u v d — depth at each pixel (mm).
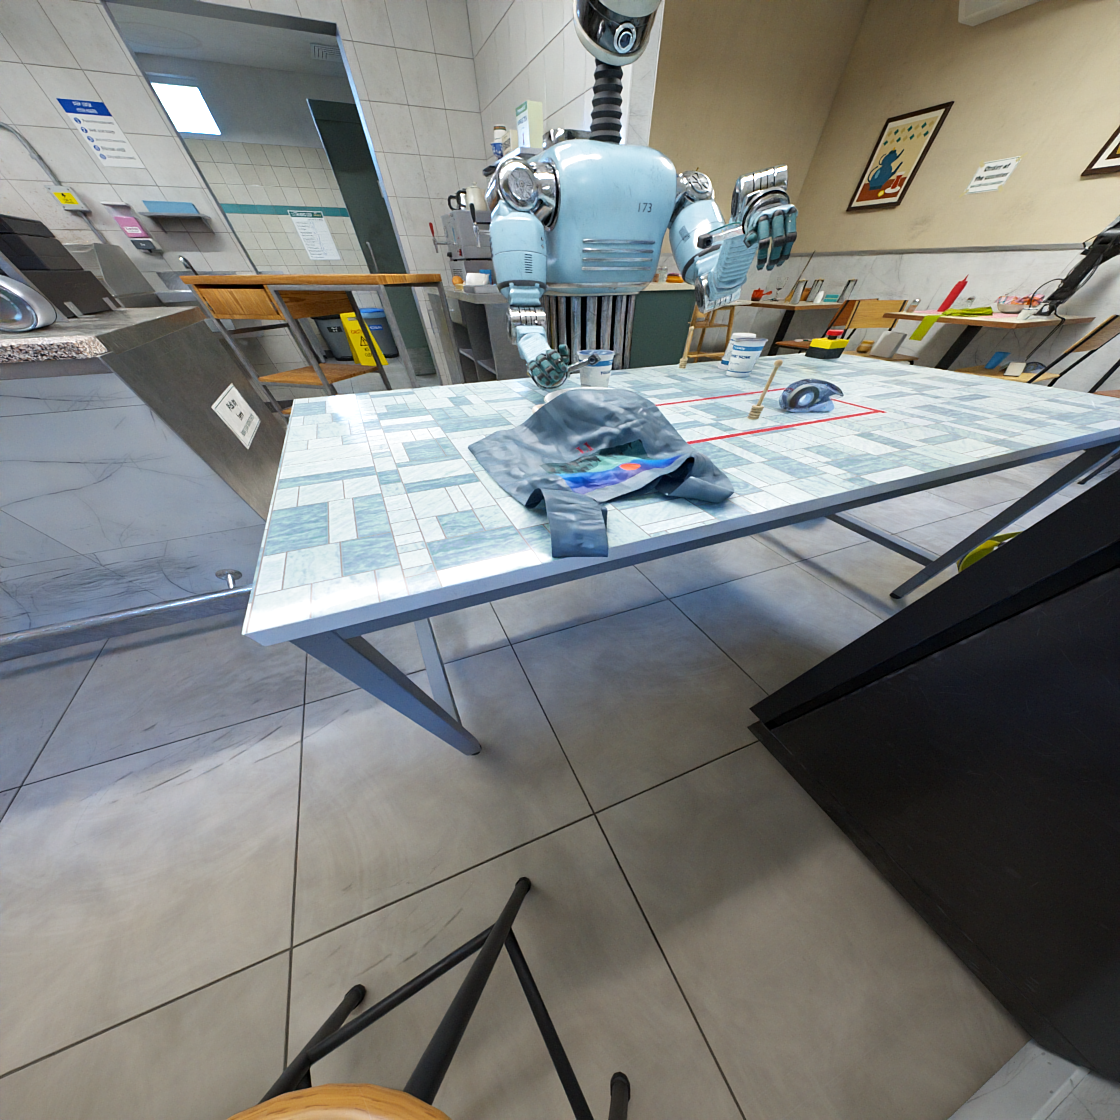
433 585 310
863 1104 494
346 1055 527
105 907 651
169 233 2058
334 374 2087
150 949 610
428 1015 555
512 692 977
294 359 2695
